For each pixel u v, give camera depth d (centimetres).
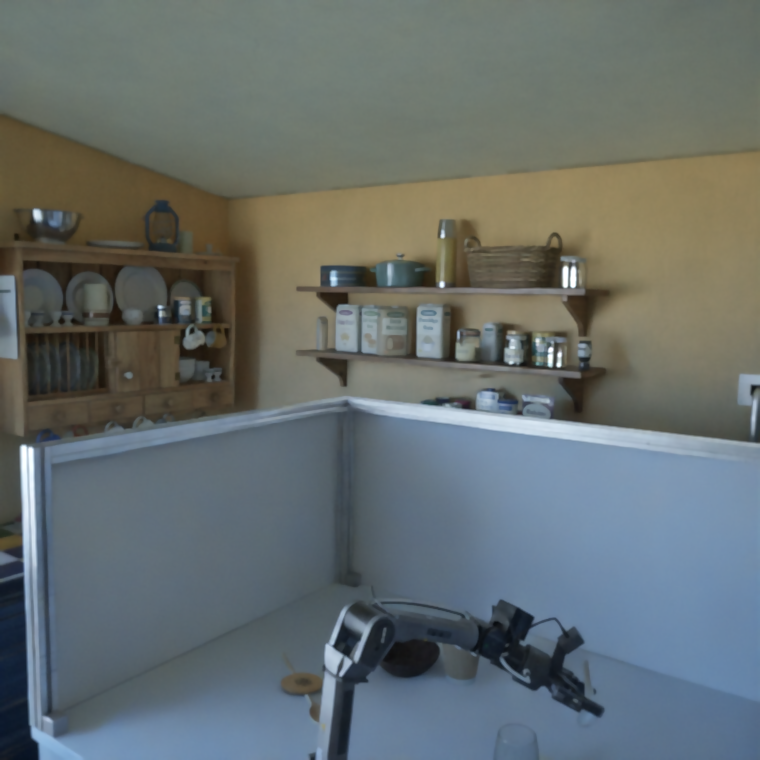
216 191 362.9
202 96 241.0
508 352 266.5
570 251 273.2
